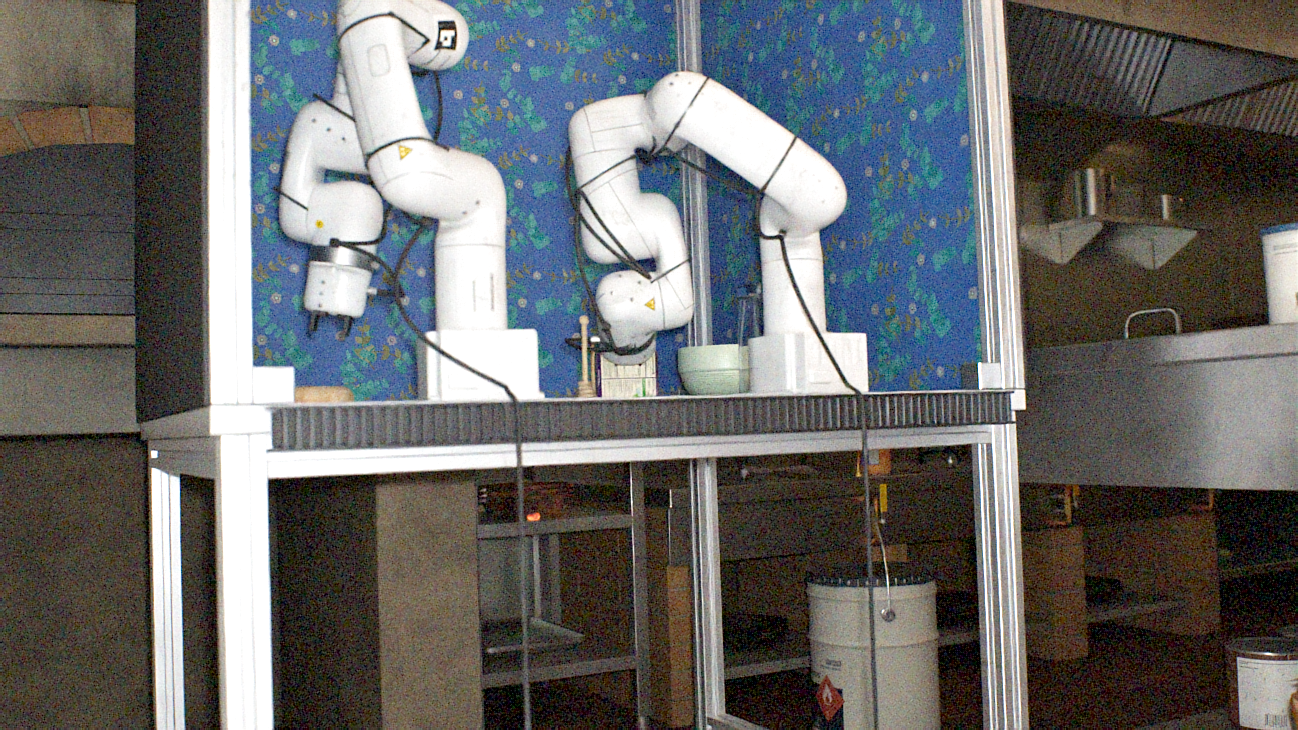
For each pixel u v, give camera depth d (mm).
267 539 1142
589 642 3219
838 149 1974
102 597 2976
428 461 1222
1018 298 1608
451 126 2159
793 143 1420
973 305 1691
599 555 3440
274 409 1114
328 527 2610
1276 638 2131
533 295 2212
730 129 1402
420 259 2115
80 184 2001
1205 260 5220
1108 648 3847
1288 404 1468
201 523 3099
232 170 1148
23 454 2915
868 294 1905
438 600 2268
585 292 2262
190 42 1217
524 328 2199
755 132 1408
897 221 1840
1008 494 1595
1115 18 3668
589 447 1318
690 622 3088
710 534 2299
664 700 3084
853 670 2823
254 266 1980
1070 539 3728
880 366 1879
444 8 1361
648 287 1467
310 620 2802
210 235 1126
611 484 3417
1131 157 5043
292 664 3019
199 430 1192
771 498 3192
